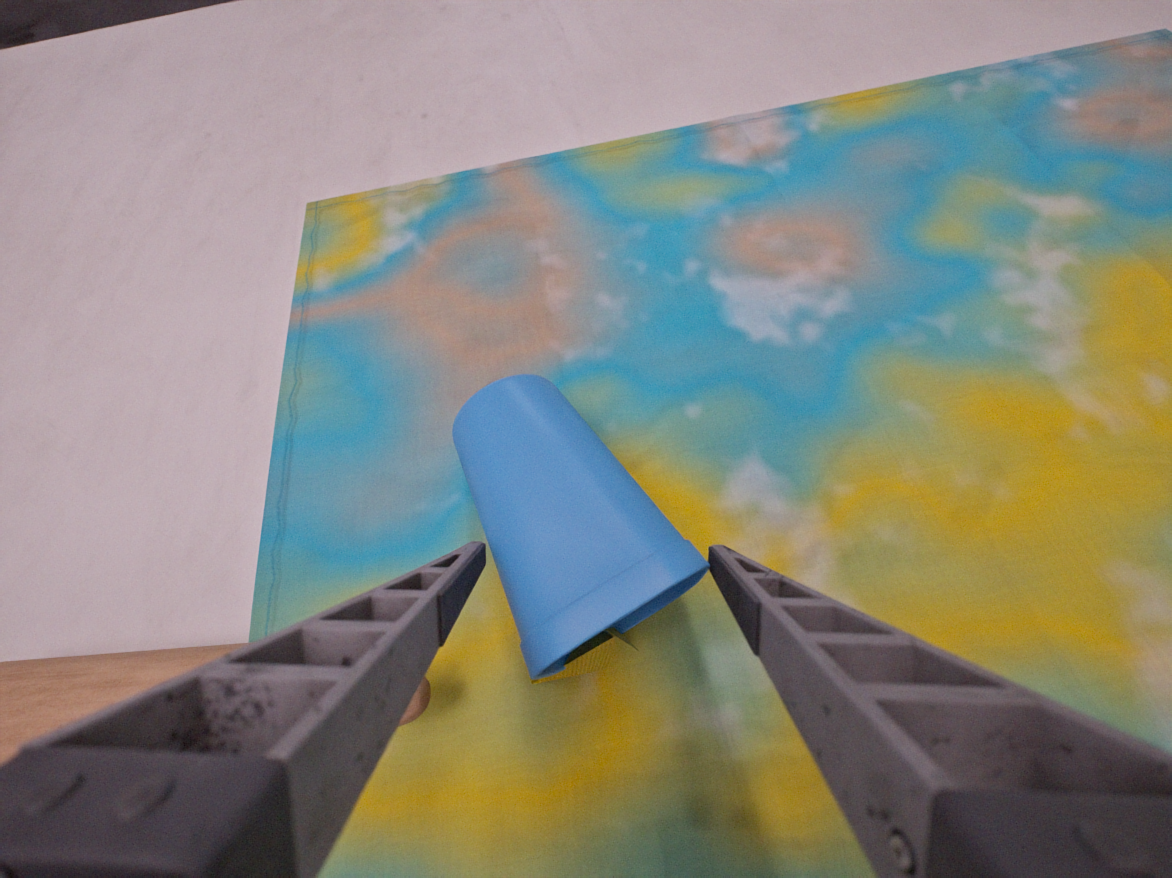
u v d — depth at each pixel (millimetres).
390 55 375
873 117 283
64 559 204
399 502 200
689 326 227
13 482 225
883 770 56
